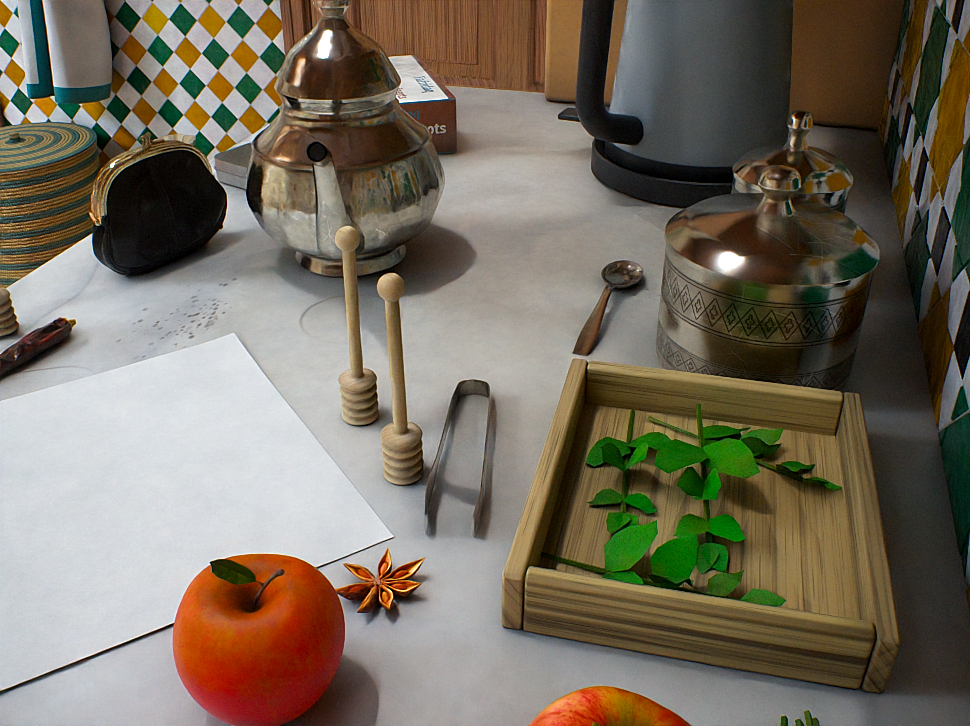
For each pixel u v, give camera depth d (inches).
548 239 28.04
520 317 23.89
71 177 92.64
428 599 15.55
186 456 18.90
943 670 14.12
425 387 21.11
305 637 12.41
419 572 16.09
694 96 28.85
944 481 18.08
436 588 15.77
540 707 13.67
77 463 18.63
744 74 28.52
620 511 17.02
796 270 18.72
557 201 30.64
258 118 95.45
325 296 24.95
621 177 30.84
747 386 18.93
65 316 24.09
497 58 85.01
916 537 16.71
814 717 13.44
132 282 25.76
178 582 15.79
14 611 15.19
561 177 32.56
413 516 17.35
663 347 21.51
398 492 17.95
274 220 24.39
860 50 35.65
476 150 35.06
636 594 14.01
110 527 16.99
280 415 20.15
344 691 13.93
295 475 18.37
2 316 22.88
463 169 33.29
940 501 17.56
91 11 92.12
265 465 18.64
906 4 33.62
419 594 15.65
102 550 16.46
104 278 25.99
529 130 37.13
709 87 28.64
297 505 17.59
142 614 15.16
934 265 22.36
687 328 20.38
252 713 12.40
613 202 30.55
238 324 23.66
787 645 13.68
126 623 14.99
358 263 25.81
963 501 16.57
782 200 19.83
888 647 13.24
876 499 15.85
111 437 19.43
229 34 91.75
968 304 18.37
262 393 20.89
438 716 13.54
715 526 16.27
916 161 26.95
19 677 14.02
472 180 32.34
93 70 93.75
